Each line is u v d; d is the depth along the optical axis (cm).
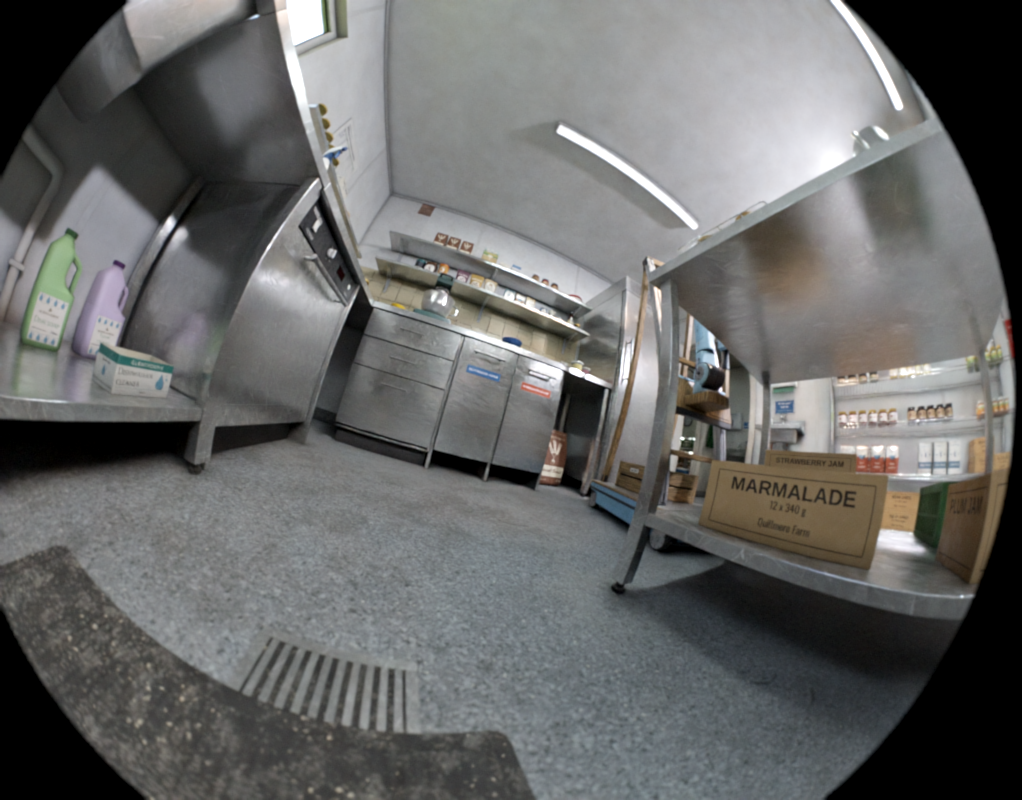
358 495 68.3
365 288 115.5
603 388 178.7
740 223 30.2
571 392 221.3
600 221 189.2
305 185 44.1
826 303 27.5
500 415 152.4
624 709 12.9
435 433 141.3
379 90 90.7
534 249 244.9
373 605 27.4
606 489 121.9
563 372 166.7
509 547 62.3
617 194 153.9
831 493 14.7
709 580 45.4
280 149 33.8
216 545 21.6
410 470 122.5
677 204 133.5
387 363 136.4
